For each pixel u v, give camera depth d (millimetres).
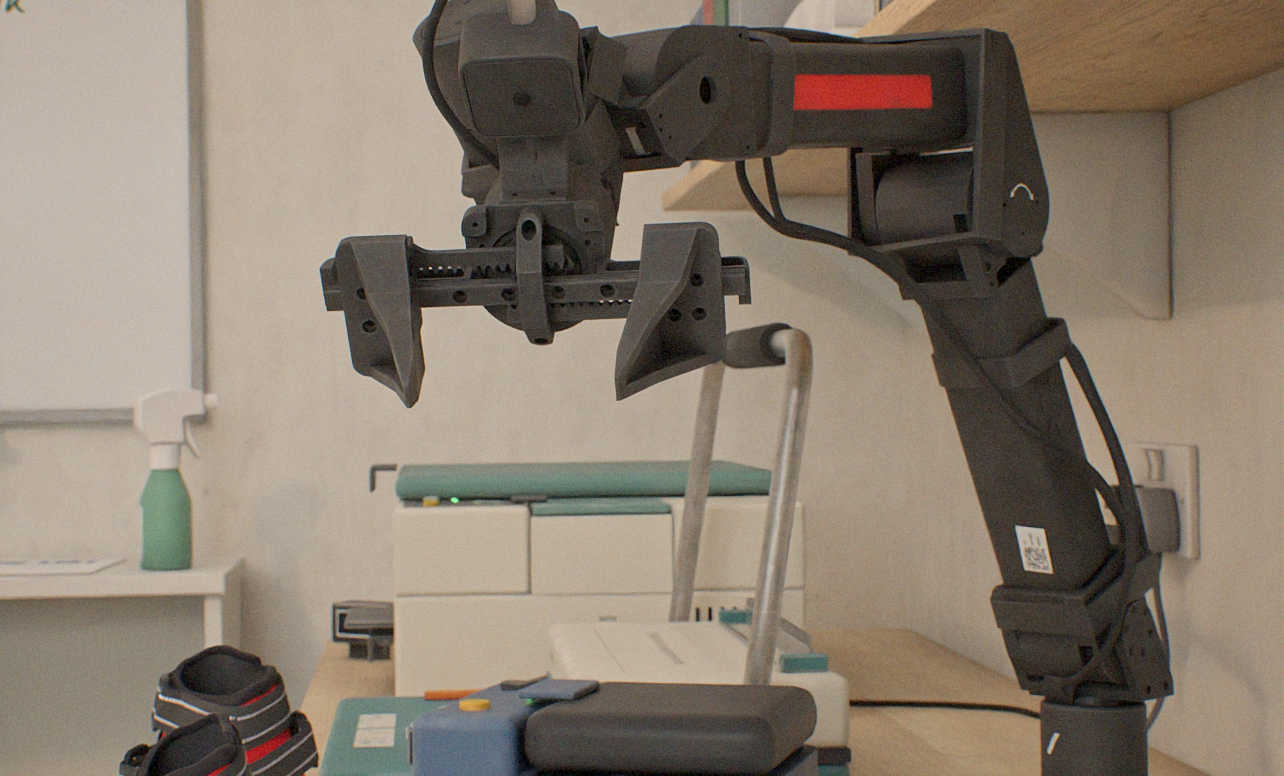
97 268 2680
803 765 1198
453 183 2728
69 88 2678
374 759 1527
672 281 881
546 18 895
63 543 2688
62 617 2665
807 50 1097
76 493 2690
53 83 2676
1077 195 1773
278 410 2710
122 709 2670
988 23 1335
